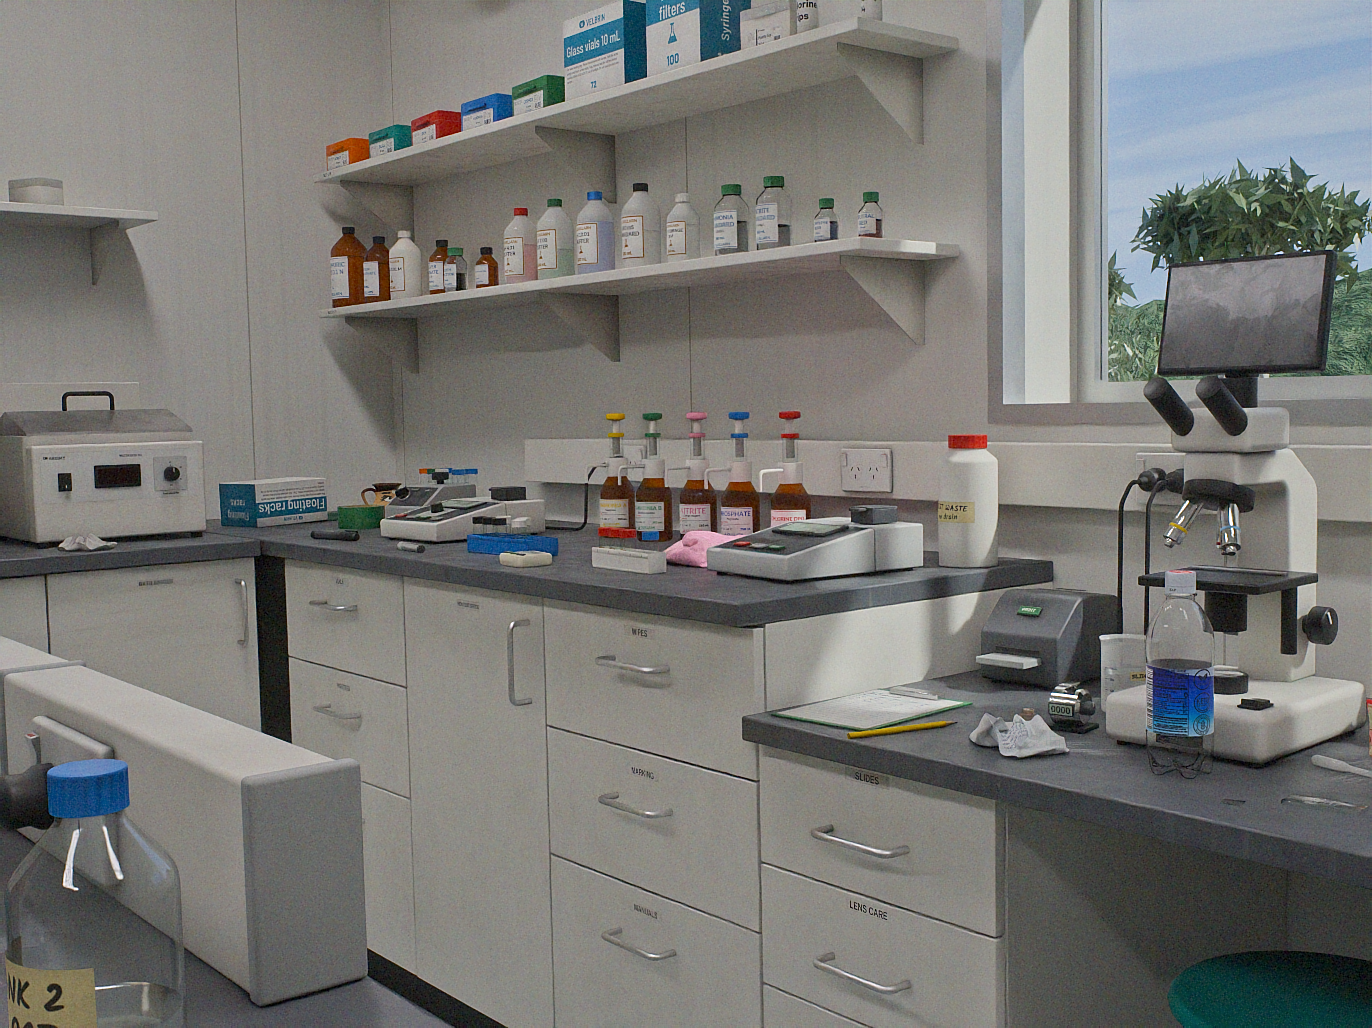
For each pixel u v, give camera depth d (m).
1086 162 2.541
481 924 2.584
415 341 3.907
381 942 2.876
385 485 3.481
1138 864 1.882
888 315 2.523
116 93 3.530
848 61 2.432
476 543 2.717
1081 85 2.539
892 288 2.522
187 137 3.642
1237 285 1.763
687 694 2.109
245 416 3.768
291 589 3.086
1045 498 2.346
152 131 3.588
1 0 3.359
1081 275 2.563
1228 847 1.439
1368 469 1.949
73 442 3.048
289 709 3.880
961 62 2.482
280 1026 0.640
